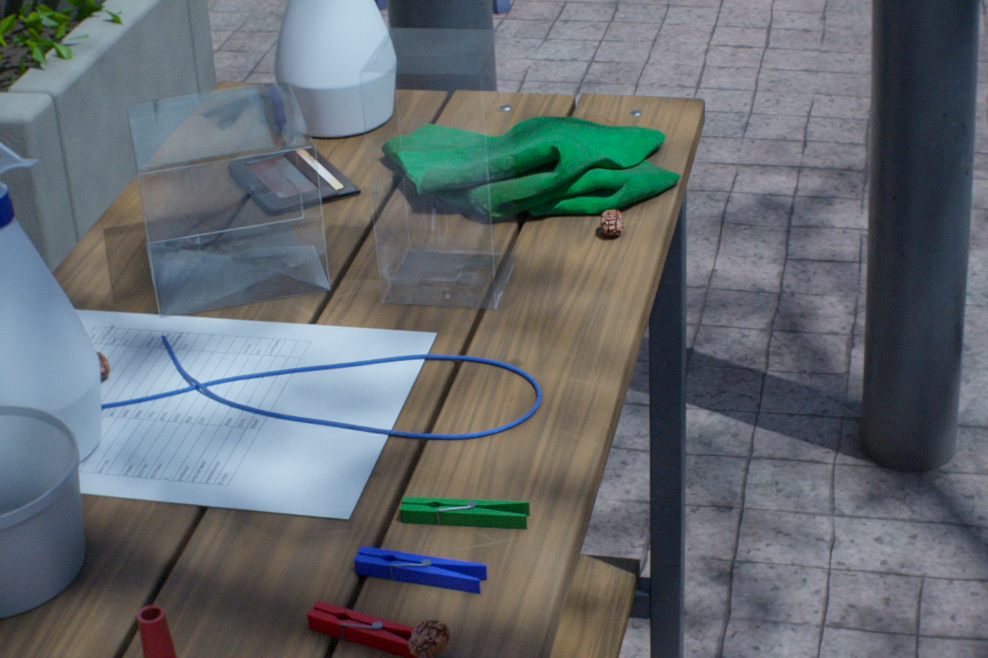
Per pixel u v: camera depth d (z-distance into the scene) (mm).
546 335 1200
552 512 1031
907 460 2186
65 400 1057
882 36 1936
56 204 2021
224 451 1097
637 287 1250
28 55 2291
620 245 1303
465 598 968
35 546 952
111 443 1110
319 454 1090
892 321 2099
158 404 1146
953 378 2144
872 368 2157
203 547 1017
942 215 2015
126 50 2174
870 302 2123
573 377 1153
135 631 966
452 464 1076
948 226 2024
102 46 2113
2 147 1001
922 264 2046
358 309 1241
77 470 973
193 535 1027
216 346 1205
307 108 1471
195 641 946
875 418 2185
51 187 2005
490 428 1108
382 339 1203
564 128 1396
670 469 1664
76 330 1068
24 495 1045
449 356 1177
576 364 1167
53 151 2002
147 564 1004
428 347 1192
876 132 2005
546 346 1187
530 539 1010
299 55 1452
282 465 1082
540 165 1335
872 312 2123
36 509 939
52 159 2002
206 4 2417
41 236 2015
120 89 2167
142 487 1068
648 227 1326
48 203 2002
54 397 1052
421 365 1173
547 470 1067
